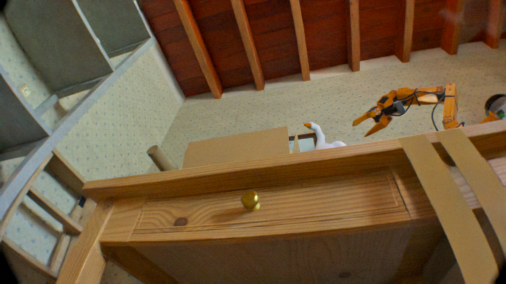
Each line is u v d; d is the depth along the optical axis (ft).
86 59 3.244
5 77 1.868
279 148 2.865
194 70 7.666
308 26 6.610
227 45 7.090
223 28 6.779
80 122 4.153
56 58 3.242
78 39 3.052
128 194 1.762
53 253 3.201
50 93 3.625
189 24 6.208
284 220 1.323
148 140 6.037
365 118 2.404
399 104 2.171
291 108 6.237
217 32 6.858
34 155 2.090
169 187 1.667
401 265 2.370
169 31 6.895
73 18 2.865
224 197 1.551
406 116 4.958
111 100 4.999
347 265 1.543
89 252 1.445
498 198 0.936
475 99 4.756
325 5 6.224
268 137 3.016
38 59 3.255
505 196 0.928
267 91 7.208
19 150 2.318
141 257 2.015
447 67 5.853
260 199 1.469
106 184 1.747
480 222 1.224
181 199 1.628
